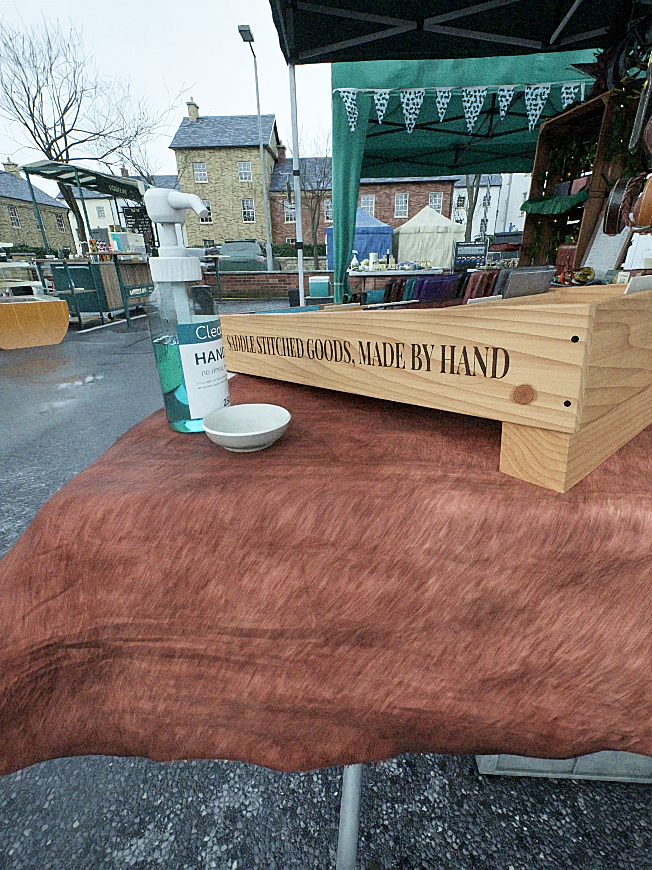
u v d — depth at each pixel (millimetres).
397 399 334
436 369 297
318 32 2422
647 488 260
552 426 245
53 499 266
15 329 4732
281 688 294
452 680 279
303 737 318
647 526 240
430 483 269
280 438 346
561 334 228
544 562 244
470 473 283
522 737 301
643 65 1573
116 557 260
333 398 444
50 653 277
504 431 274
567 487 258
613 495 252
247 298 10414
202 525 252
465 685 280
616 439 305
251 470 291
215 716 308
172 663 293
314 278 7403
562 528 242
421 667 280
